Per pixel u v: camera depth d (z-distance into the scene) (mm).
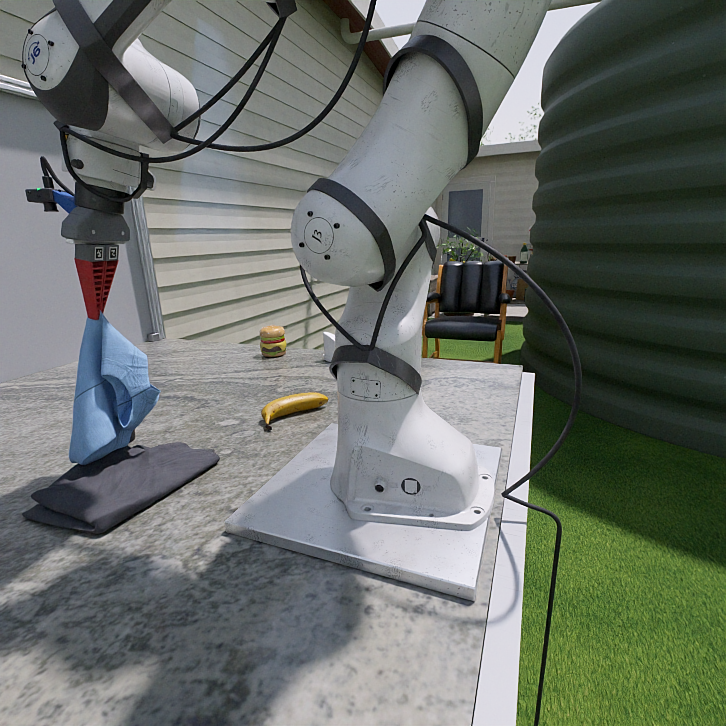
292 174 3391
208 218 2579
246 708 332
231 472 670
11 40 1579
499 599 426
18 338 1182
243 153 2821
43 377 1187
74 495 576
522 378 1061
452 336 3264
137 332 1536
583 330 2722
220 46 2559
